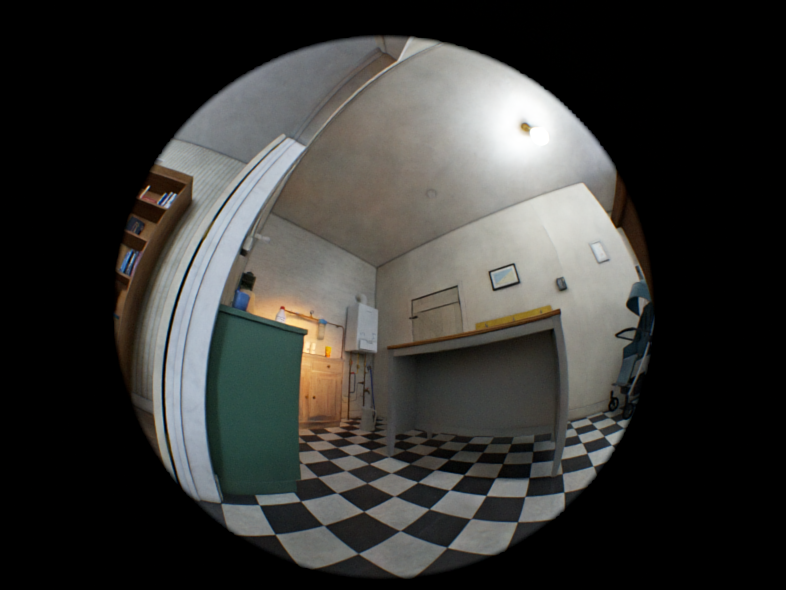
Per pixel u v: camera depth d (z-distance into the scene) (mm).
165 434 193
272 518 280
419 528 342
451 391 1295
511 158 1334
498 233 2098
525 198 1802
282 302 2206
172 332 347
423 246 3021
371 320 2891
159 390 245
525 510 253
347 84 543
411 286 2971
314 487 612
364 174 1839
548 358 847
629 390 375
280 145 807
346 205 2292
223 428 441
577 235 1262
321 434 1554
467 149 1398
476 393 1149
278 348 733
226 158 1182
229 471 366
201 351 427
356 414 2562
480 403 1100
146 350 533
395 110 1082
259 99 686
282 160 815
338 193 2092
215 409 447
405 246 3114
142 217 450
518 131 977
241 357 599
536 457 649
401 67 613
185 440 256
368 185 1993
